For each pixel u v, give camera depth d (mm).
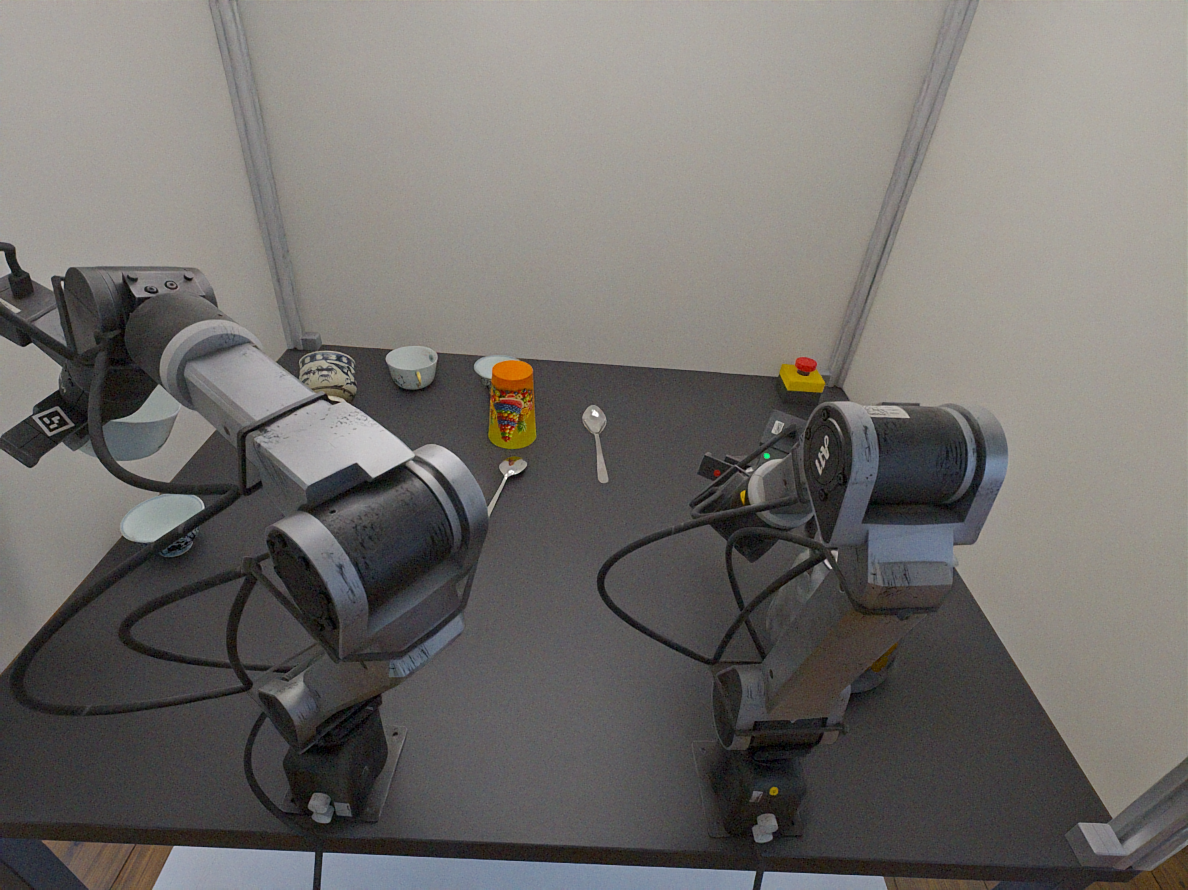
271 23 960
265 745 609
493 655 711
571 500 939
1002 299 820
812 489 380
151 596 741
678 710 672
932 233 994
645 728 653
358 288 1206
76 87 694
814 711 504
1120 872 577
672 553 864
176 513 816
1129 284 632
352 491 309
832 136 1044
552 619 758
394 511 302
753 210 1115
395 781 591
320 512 294
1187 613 552
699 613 782
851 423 339
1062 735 678
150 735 609
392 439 325
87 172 718
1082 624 662
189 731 615
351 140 1055
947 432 345
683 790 604
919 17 948
